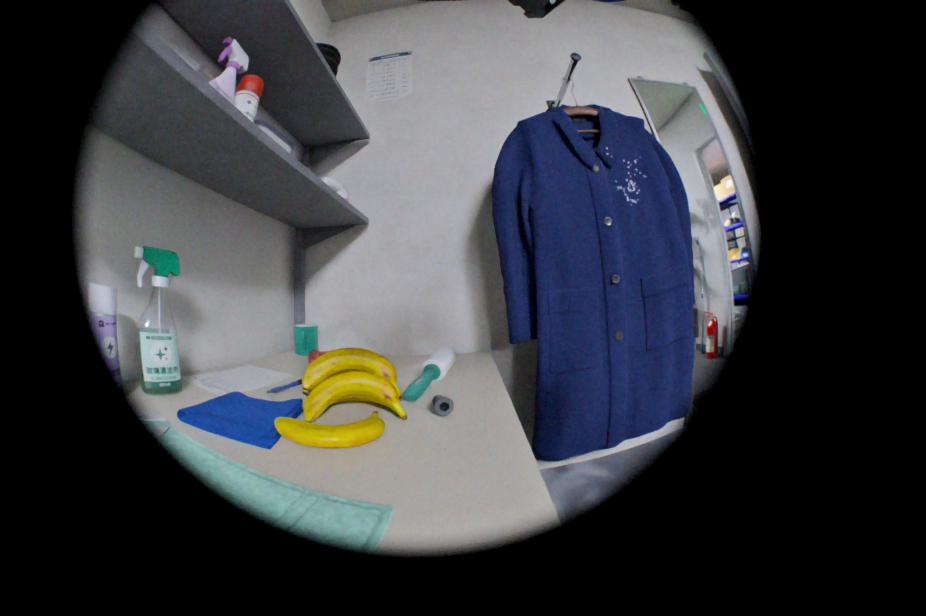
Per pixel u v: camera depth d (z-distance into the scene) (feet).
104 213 0.960
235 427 0.766
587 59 3.357
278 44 1.841
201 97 0.929
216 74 1.918
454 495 0.526
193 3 1.206
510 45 3.623
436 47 3.820
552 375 1.872
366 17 4.359
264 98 2.458
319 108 2.751
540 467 2.096
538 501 0.429
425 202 3.169
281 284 2.834
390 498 0.521
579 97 3.206
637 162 2.202
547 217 2.184
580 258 2.103
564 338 1.911
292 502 0.437
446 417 1.123
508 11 3.864
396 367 2.166
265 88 2.320
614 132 2.260
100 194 0.931
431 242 3.035
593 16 3.603
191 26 1.393
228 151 1.395
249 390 1.313
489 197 3.059
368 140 3.530
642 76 3.133
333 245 3.220
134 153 1.186
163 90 0.811
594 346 1.847
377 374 1.245
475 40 3.749
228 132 1.220
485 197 3.067
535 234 2.184
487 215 3.009
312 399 1.066
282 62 2.044
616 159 2.247
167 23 1.236
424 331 2.789
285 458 0.680
